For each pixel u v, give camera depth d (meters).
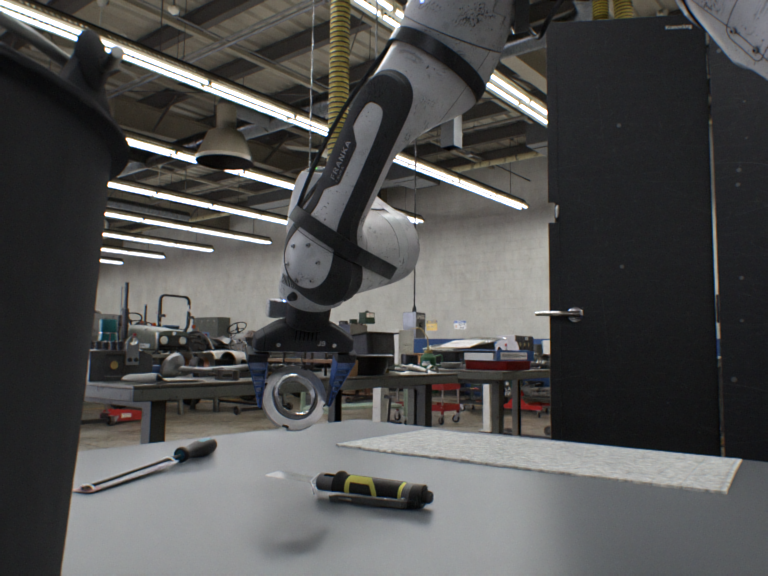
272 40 9.014
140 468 0.917
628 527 0.678
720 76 1.850
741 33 0.464
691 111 1.884
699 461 1.072
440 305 14.651
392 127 0.639
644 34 1.927
